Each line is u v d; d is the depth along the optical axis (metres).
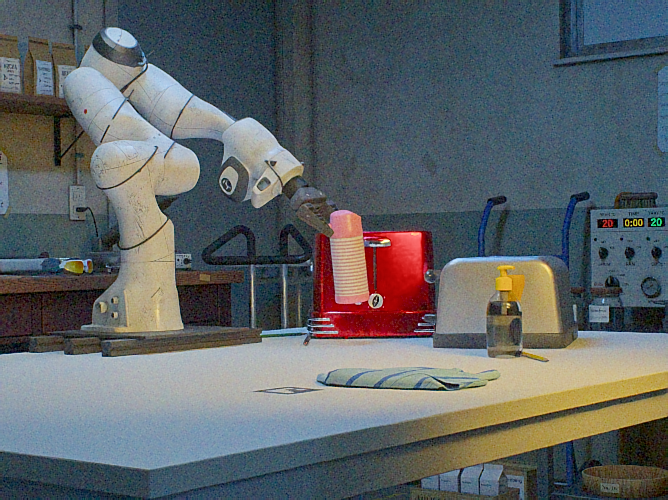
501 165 5.110
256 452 1.329
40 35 4.576
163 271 2.706
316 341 2.837
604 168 4.835
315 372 2.134
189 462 1.258
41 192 4.572
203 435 1.434
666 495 4.145
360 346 2.675
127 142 2.676
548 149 4.980
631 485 4.107
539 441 1.782
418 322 2.888
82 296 3.784
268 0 5.532
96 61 2.885
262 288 5.485
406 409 1.632
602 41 4.926
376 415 1.579
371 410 1.628
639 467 4.361
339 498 1.448
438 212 5.298
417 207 5.362
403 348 2.604
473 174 5.191
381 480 1.507
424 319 2.647
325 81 5.656
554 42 4.958
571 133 4.918
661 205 4.695
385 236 2.894
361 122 5.537
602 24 4.925
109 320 2.733
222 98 5.313
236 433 1.445
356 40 5.548
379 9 5.470
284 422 1.530
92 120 2.768
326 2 5.647
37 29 4.567
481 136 5.166
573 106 4.911
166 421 1.556
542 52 4.990
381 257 2.891
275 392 1.846
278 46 5.555
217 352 2.581
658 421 4.714
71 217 4.661
